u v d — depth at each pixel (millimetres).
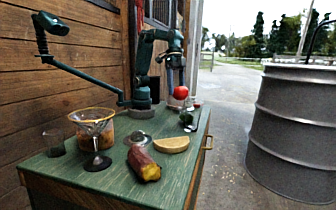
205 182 1198
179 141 612
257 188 1159
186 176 474
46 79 824
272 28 40722
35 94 784
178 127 805
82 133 557
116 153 573
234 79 7544
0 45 641
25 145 772
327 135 909
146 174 428
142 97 881
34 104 786
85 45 1025
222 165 1397
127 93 1521
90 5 1022
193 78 3623
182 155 576
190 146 636
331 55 39314
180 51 633
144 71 863
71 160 527
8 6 649
